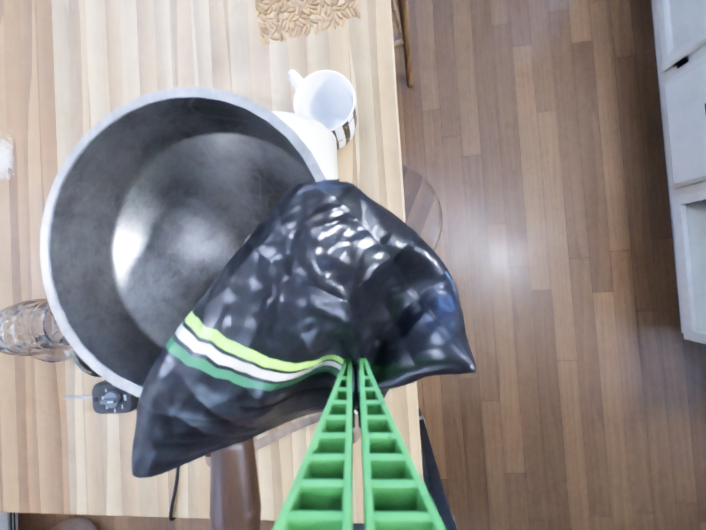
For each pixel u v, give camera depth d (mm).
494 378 1426
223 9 650
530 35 1439
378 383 175
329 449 112
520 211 1428
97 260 205
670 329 1348
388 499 91
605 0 1405
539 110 1427
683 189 1214
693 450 1328
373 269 166
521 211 1427
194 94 168
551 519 1386
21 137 700
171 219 240
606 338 1376
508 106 1443
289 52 632
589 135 1401
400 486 90
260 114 163
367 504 85
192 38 657
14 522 1659
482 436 1427
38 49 699
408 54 1288
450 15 1482
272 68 635
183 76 658
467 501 1428
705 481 1321
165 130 196
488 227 1443
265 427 204
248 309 150
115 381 170
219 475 195
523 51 1441
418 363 161
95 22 684
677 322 1345
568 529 1378
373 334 177
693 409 1331
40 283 687
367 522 80
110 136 180
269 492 618
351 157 613
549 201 1414
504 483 1412
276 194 241
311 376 183
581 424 1380
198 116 189
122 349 189
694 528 1322
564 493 1382
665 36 1225
